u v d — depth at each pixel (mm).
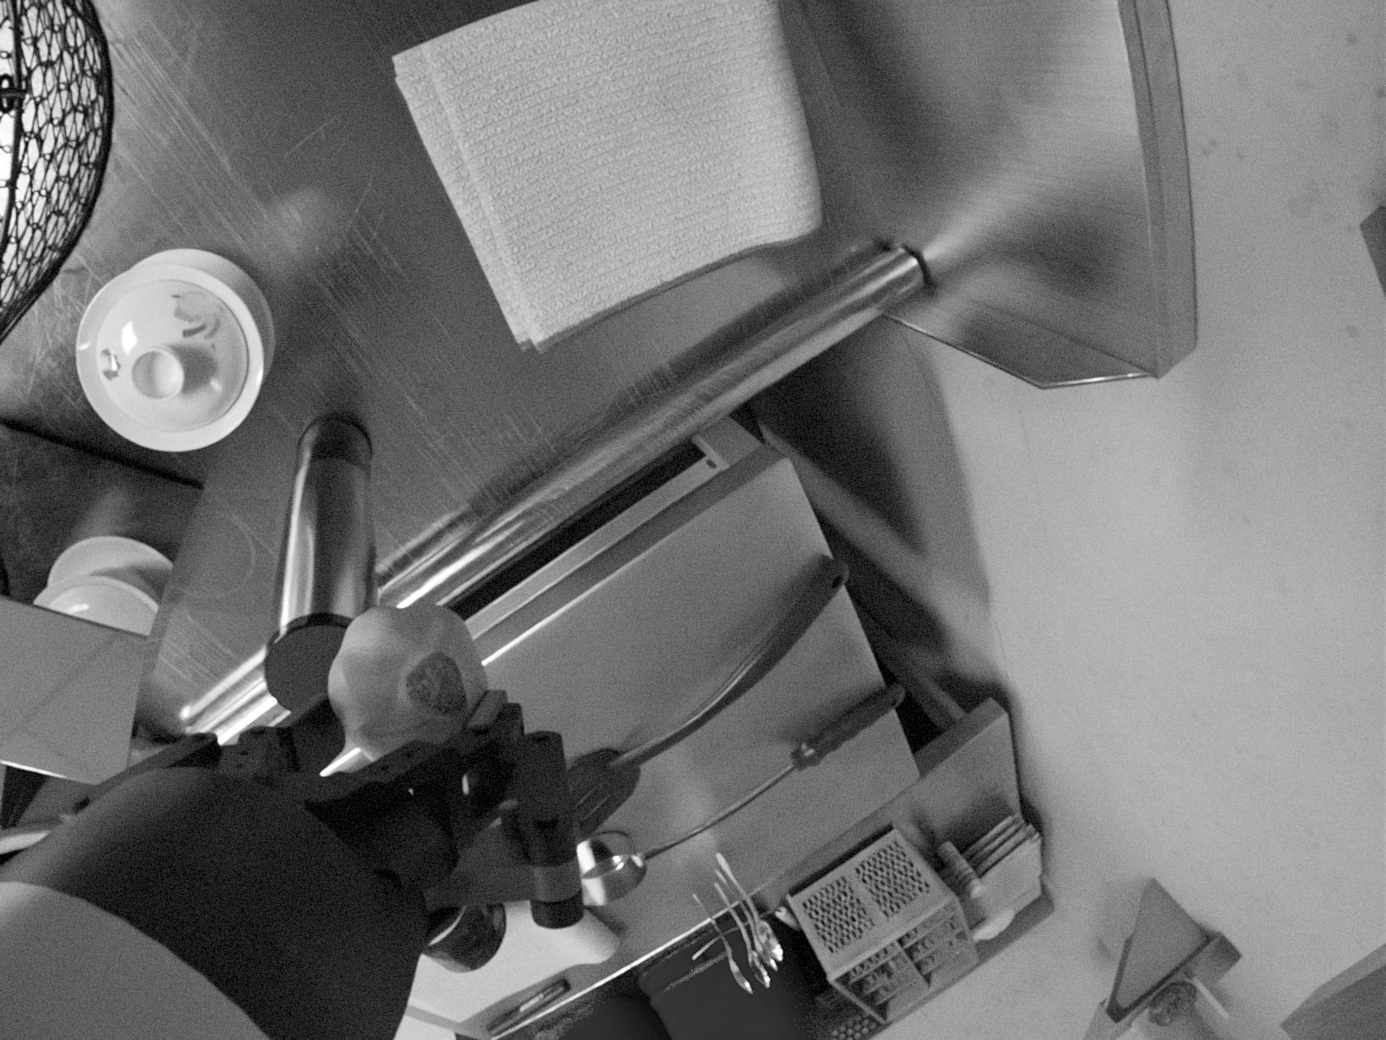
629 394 521
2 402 356
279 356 417
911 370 723
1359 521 298
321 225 387
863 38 382
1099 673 712
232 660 512
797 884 992
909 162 434
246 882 93
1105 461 505
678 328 507
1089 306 369
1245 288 296
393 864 132
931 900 892
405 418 470
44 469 352
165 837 92
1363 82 176
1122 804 833
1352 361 256
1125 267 323
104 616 296
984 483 725
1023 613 821
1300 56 193
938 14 316
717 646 580
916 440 822
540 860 142
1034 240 376
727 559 536
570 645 526
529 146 392
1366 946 430
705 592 546
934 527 935
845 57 411
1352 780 386
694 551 521
